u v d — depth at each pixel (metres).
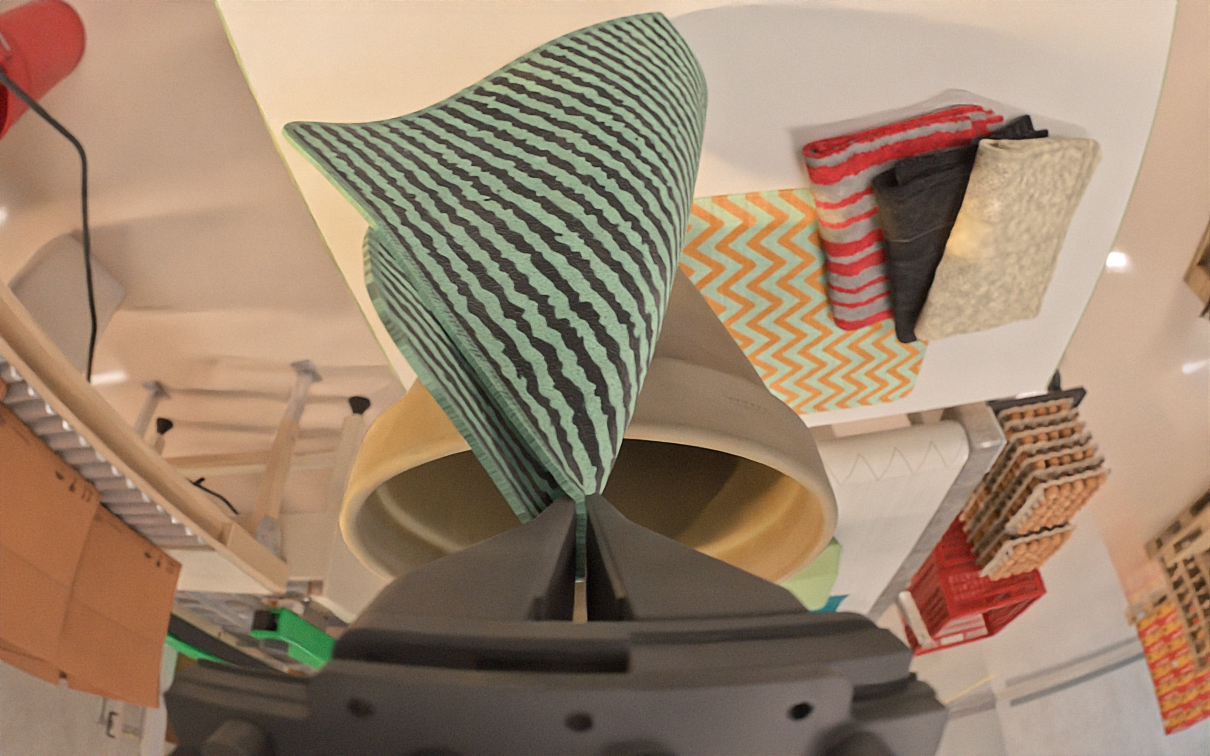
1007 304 0.436
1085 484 1.555
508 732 0.054
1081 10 0.288
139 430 1.673
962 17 0.306
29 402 0.832
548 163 0.219
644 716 0.054
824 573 0.686
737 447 0.257
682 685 0.054
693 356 0.304
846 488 0.661
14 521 0.777
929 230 0.392
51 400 0.817
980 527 1.993
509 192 0.210
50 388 0.830
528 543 0.104
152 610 1.114
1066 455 1.624
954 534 2.155
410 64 0.334
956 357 0.549
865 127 0.373
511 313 0.174
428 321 0.152
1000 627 2.244
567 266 0.189
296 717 0.054
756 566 0.389
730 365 0.318
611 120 0.237
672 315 0.336
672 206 0.224
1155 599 5.687
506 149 0.227
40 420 0.866
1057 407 1.765
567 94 0.247
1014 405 1.772
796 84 0.351
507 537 0.108
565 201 0.206
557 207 0.205
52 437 0.901
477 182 0.213
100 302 1.385
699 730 0.054
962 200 0.377
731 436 0.257
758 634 0.067
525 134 0.232
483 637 0.065
